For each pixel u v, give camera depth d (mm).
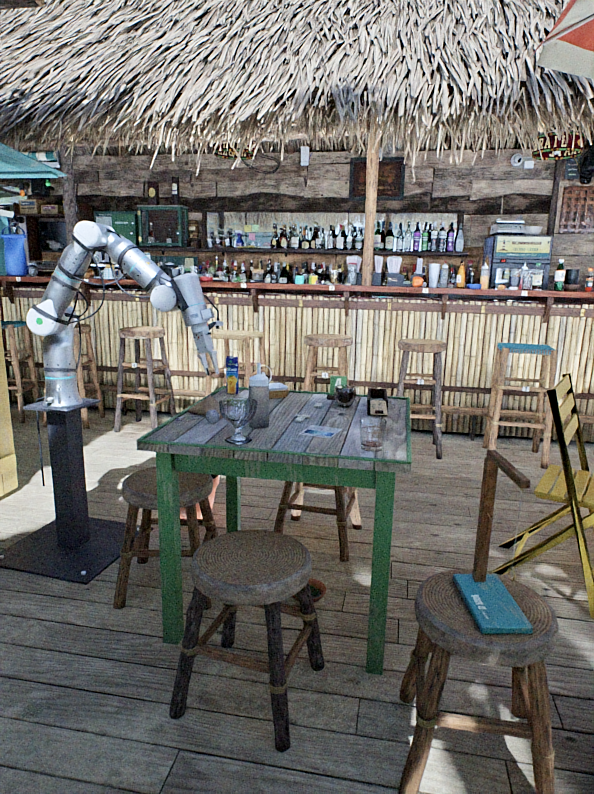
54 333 2247
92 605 2103
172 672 1766
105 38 4036
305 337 3973
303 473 1684
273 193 6454
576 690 1728
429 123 3059
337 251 6197
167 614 1873
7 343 4948
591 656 1885
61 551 2469
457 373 4305
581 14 1932
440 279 6200
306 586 1689
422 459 3826
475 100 2975
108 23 4068
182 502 2020
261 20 3898
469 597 1381
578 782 1414
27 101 3415
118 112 3365
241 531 1739
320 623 2028
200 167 6504
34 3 2602
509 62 3054
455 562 2477
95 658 1821
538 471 3646
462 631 1278
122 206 6815
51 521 2755
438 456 3833
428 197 6161
